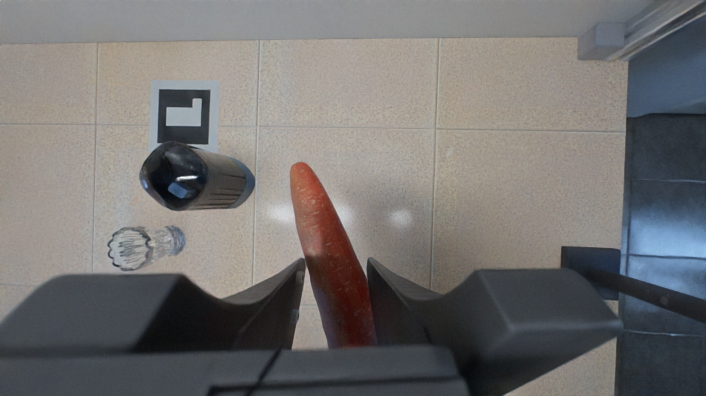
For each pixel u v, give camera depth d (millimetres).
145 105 328
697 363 933
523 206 296
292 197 146
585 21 265
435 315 57
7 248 343
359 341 130
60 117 336
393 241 307
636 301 947
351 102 309
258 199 318
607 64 288
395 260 307
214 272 323
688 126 930
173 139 325
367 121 308
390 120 306
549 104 293
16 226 342
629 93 670
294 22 283
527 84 295
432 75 302
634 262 946
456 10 257
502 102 297
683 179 933
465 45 299
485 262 299
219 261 322
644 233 943
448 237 302
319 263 136
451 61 300
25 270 341
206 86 321
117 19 286
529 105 295
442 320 53
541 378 296
